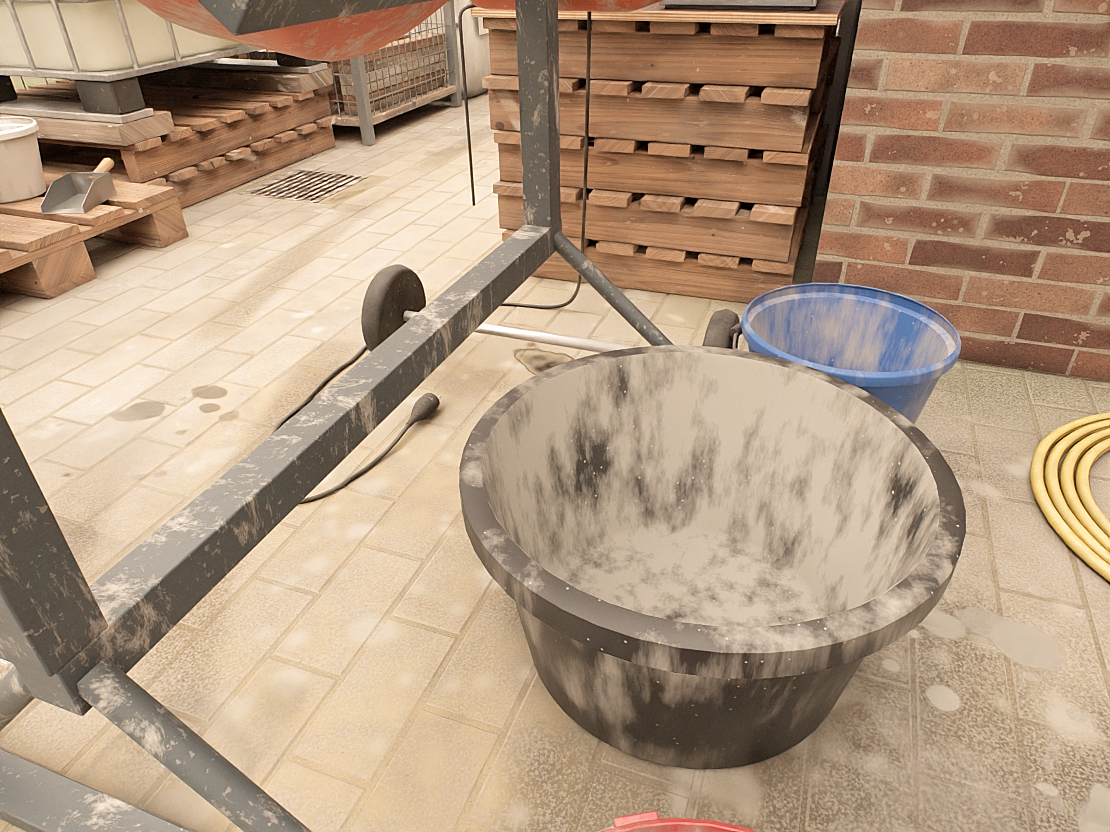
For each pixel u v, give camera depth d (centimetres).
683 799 77.9
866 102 135.7
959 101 130.7
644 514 110.5
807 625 61.6
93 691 54.4
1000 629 95.6
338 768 81.4
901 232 145.0
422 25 367.0
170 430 136.5
